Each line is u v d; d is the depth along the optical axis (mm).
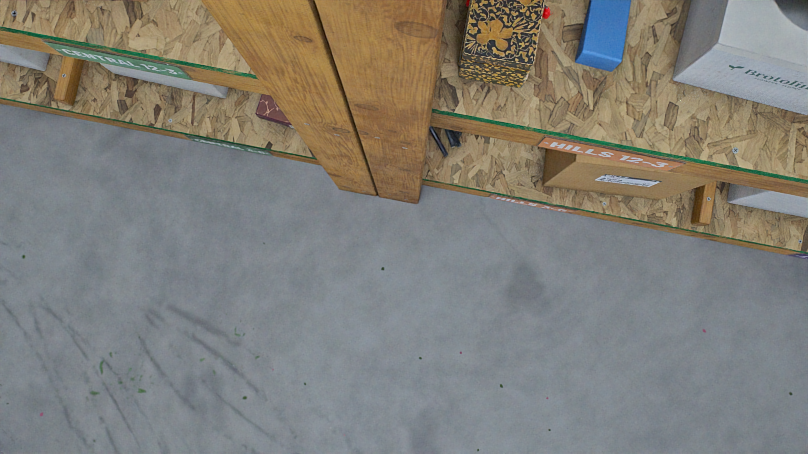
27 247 1632
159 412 1603
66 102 1484
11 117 1654
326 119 892
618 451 1594
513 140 995
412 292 1621
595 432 1597
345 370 1609
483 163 1501
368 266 1626
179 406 1604
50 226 1635
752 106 900
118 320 1619
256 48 644
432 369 1608
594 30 877
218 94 1484
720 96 901
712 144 897
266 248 1630
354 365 1610
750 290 1619
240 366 1610
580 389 1604
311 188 1640
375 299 1620
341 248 1629
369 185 1459
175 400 1605
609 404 1602
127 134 1650
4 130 1652
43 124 1653
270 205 1637
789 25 751
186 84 1458
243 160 1645
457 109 901
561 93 902
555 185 1468
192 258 1629
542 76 904
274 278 1625
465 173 1500
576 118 900
